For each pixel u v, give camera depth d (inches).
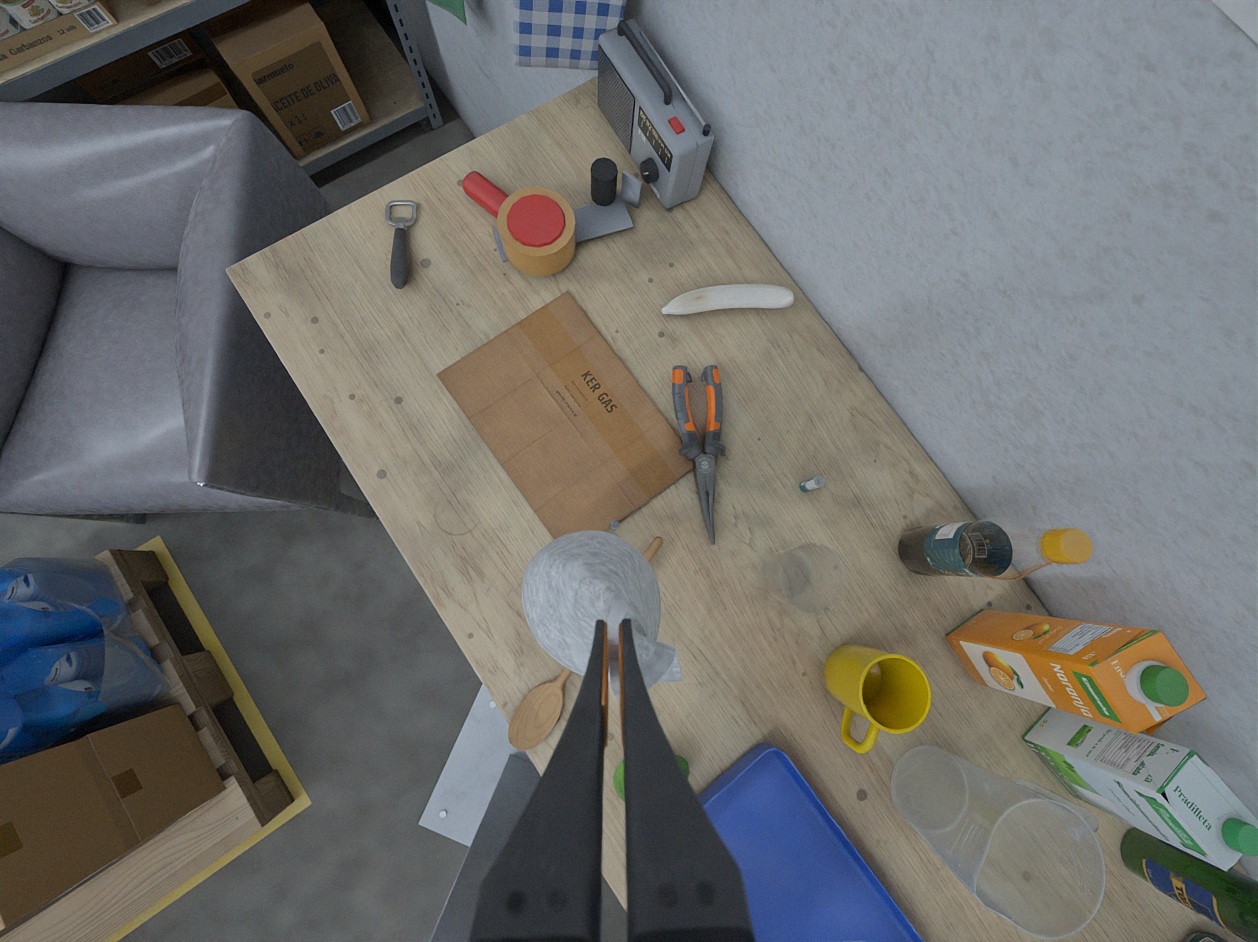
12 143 35.42
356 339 26.98
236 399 34.39
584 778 5.38
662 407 27.51
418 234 28.25
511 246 25.95
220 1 45.44
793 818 24.34
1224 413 15.68
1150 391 17.09
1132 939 24.55
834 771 24.93
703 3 23.71
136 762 42.79
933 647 26.31
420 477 25.97
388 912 52.98
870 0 17.56
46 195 36.97
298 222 41.56
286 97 56.05
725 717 25.01
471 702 57.04
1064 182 15.82
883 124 19.70
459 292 27.83
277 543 58.49
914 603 26.64
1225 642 19.81
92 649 48.83
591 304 28.25
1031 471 23.06
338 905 52.77
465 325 27.53
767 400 28.01
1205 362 15.36
